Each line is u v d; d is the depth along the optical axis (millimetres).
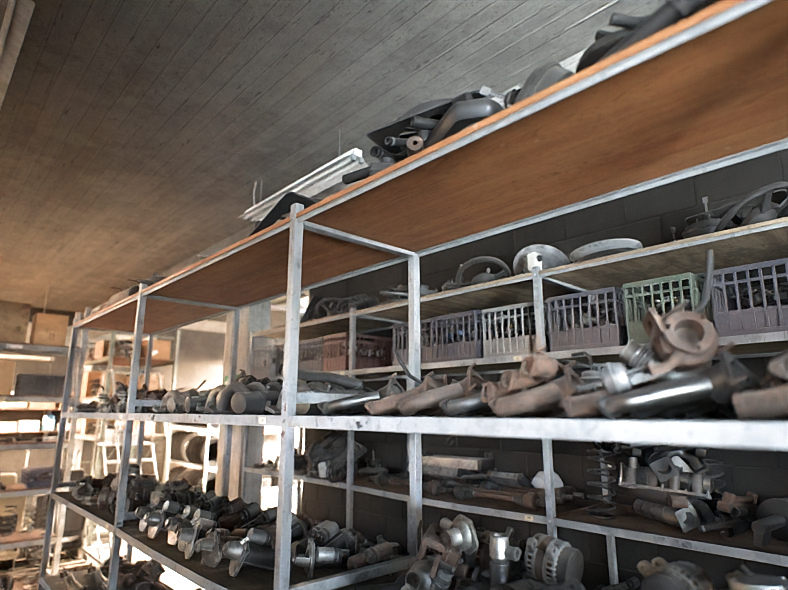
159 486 3224
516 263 3364
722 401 1013
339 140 3644
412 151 1615
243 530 2327
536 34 2731
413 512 1986
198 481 9618
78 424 9912
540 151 1344
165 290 2906
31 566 5887
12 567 5719
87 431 8231
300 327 4685
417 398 1484
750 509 2366
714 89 1084
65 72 3047
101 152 3990
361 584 1832
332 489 4960
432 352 3379
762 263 2139
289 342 1720
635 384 1184
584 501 3076
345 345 4056
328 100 3315
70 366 4077
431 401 1479
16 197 4837
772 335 2031
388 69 3013
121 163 4167
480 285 3135
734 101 1126
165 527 2396
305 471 4322
